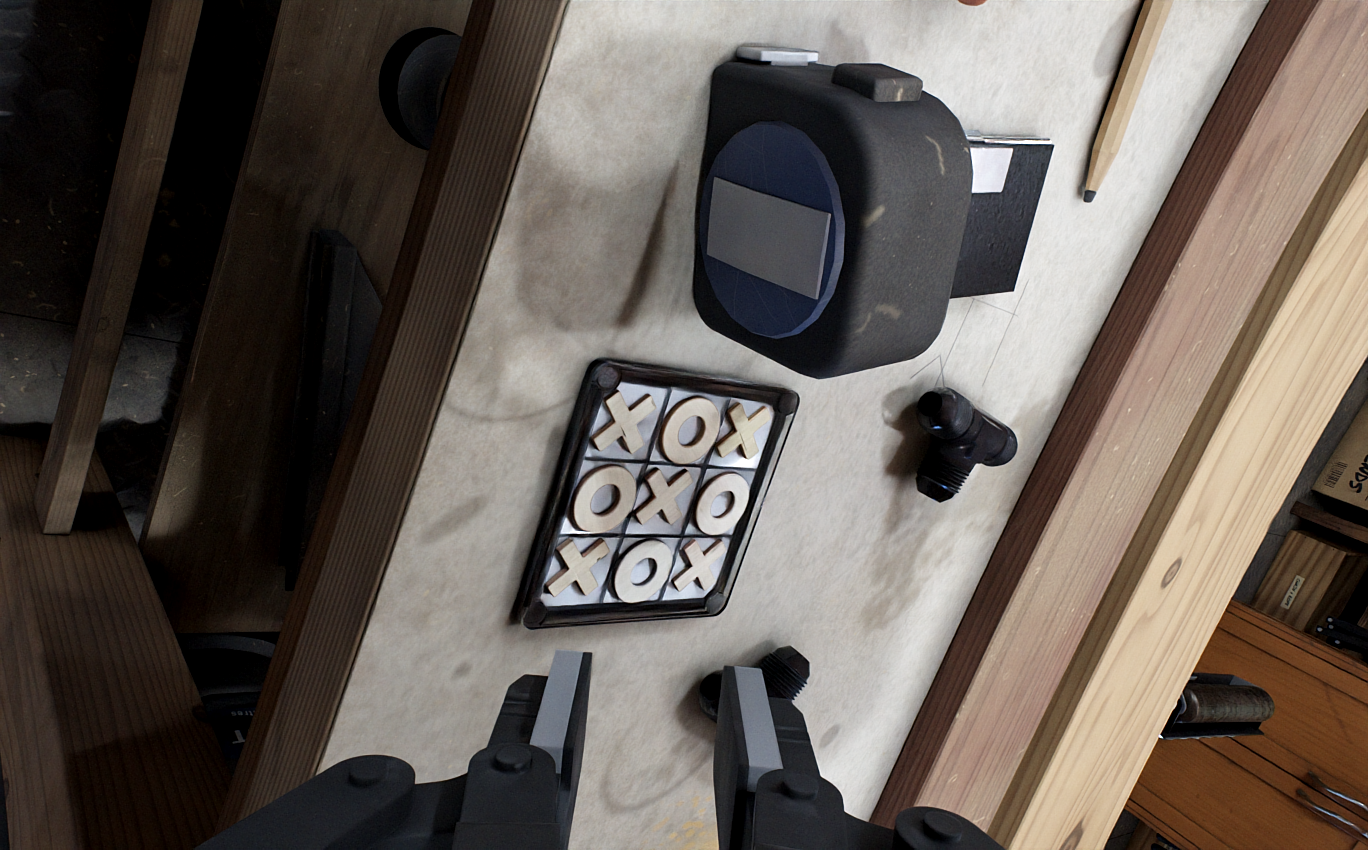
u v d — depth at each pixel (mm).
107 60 928
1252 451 565
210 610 915
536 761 138
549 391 284
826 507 385
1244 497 586
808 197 247
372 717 292
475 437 275
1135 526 514
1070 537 476
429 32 817
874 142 235
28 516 845
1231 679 1521
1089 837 654
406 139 848
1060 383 453
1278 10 423
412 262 366
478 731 319
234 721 950
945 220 253
